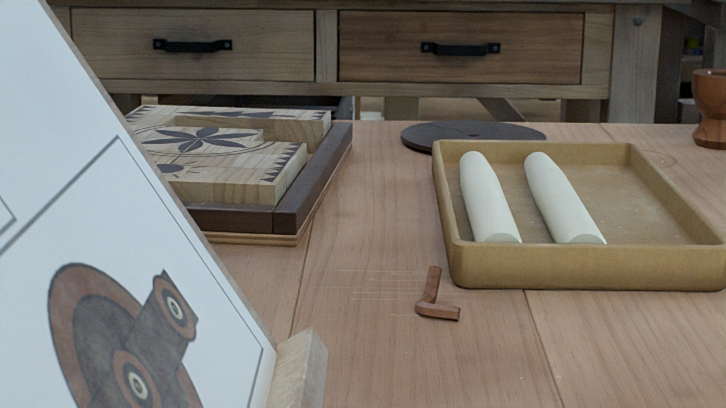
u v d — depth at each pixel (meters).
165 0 1.960
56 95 0.334
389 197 0.658
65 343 0.257
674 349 0.449
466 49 1.939
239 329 0.373
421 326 0.470
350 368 0.429
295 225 0.565
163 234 0.355
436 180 0.646
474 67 1.982
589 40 1.969
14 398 0.225
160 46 1.977
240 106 3.251
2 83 0.303
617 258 0.505
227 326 0.363
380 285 0.516
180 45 1.944
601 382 0.419
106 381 0.266
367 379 0.420
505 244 0.505
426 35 1.969
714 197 0.665
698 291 0.513
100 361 0.268
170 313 0.325
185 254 0.364
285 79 1.993
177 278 0.345
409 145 0.772
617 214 0.615
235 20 1.966
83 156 0.328
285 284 0.516
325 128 0.736
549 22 1.960
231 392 0.336
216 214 0.568
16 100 0.305
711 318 0.481
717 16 1.969
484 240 0.517
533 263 0.506
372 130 0.831
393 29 1.967
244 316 0.385
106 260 0.303
